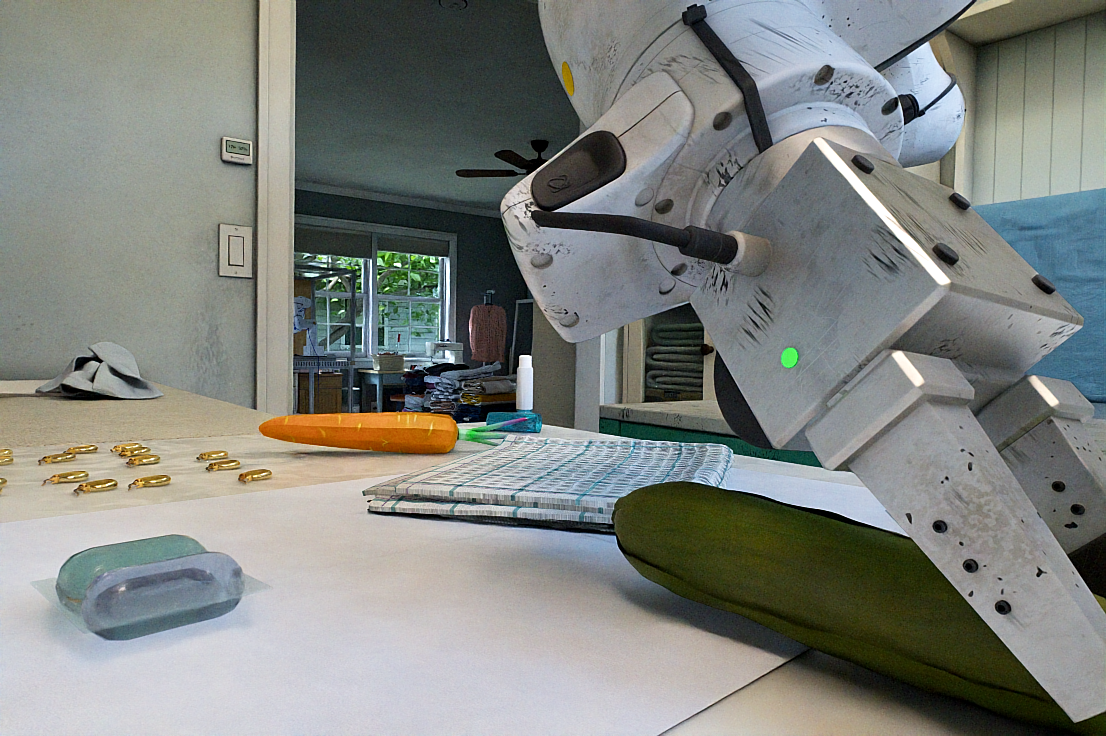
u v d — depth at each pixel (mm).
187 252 1575
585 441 487
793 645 198
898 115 229
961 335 173
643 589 242
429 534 308
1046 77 1699
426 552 281
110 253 1490
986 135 1802
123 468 460
